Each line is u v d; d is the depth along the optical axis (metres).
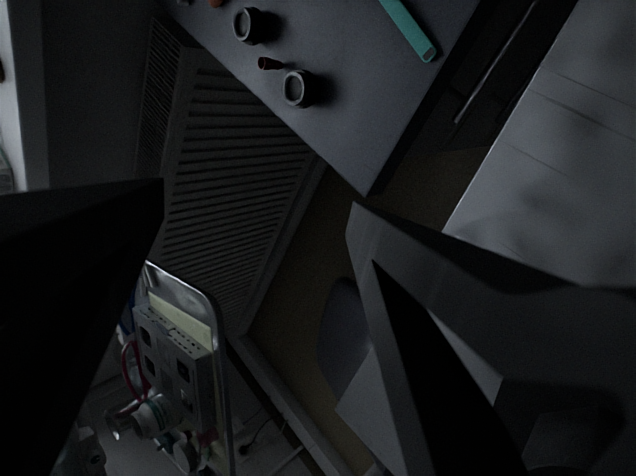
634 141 0.265
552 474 0.279
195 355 0.559
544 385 0.340
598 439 0.282
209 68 0.808
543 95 0.294
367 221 0.087
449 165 1.150
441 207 1.200
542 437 0.313
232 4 0.524
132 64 0.866
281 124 1.101
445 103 0.489
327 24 0.433
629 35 0.254
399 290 0.081
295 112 0.497
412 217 1.276
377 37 0.397
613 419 0.301
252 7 0.475
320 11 0.434
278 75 0.500
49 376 0.054
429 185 1.208
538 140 0.304
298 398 1.967
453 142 0.613
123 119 0.943
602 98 0.271
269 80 0.513
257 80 0.528
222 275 1.462
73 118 0.861
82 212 0.053
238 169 1.099
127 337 0.771
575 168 0.292
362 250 0.089
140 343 0.685
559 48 0.280
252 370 2.071
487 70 0.424
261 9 0.491
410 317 0.077
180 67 0.762
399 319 0.076
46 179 0.783
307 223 1.608
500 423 0.067
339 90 0.444
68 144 0.894
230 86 0.887
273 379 2.003
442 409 0.065
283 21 0.473
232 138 1.002
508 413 0.369
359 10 0.403
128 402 0.772
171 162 0.916
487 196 0.341
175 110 0.823
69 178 0.955
